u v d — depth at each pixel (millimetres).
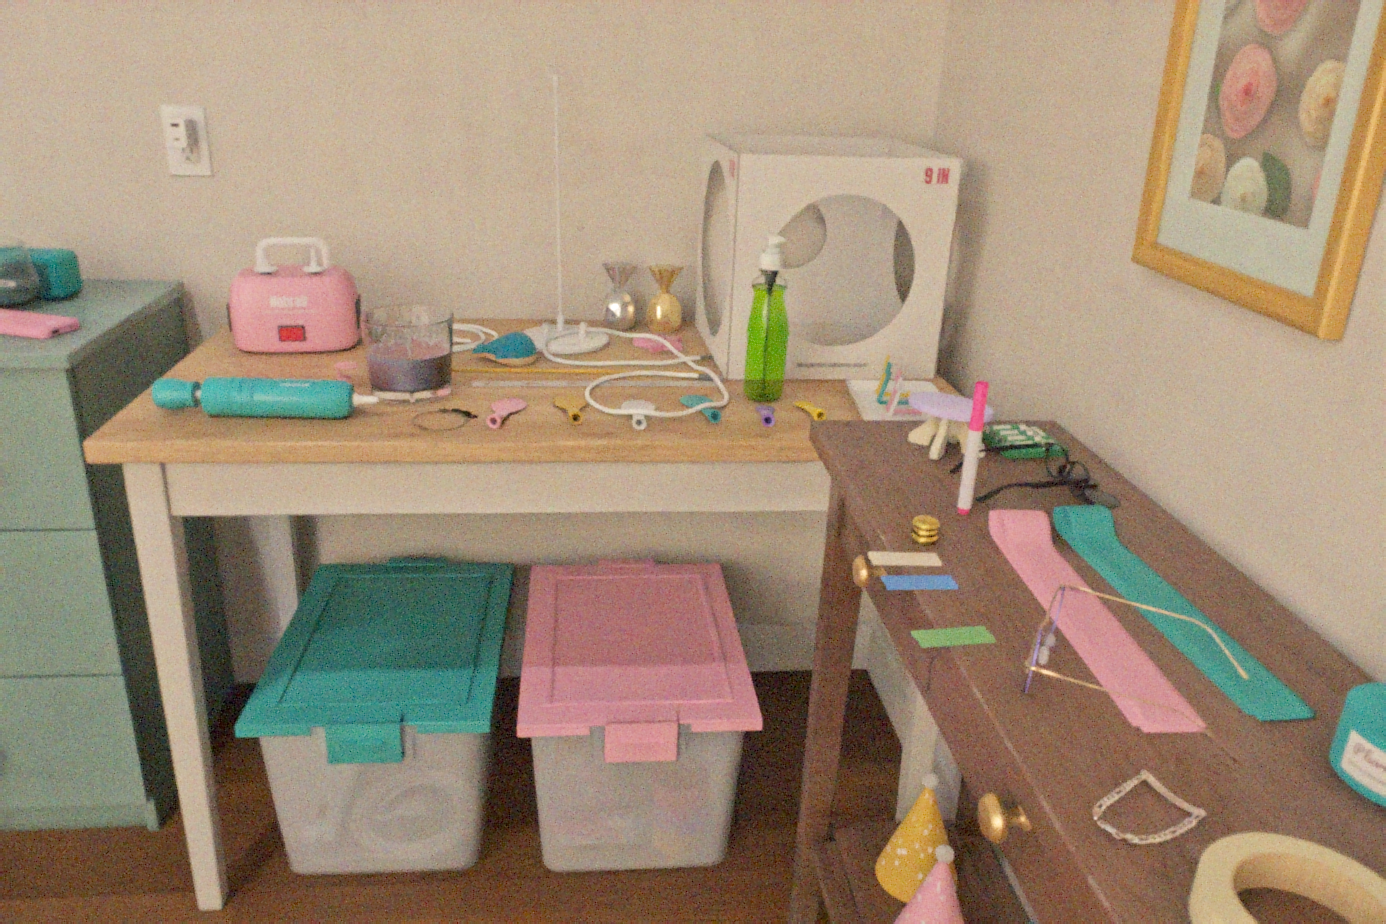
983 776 837
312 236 1821
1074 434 1335
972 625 860
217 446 1283
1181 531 1045
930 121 1849
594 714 1554
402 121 1766
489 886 1637
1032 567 956
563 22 1733
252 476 1336
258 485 1341
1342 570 868
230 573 2040
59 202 1762
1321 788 682
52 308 1606
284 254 1828
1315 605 900
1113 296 1238
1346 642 864
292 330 1610
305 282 1603
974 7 1668
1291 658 830
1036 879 741
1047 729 731
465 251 1855
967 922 1345
